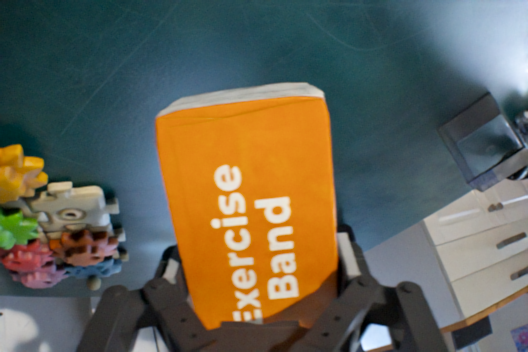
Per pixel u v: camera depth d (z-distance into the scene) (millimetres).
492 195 1311
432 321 129
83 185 313
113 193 339
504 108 411
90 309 887
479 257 1126
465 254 1115
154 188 352
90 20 182
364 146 397
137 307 151
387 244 1322
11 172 232
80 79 215
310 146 152
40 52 188
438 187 604
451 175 572
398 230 772
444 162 507
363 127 360
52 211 314
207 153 153
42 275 404
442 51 287
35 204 296
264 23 219
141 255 493
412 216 707
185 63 230
